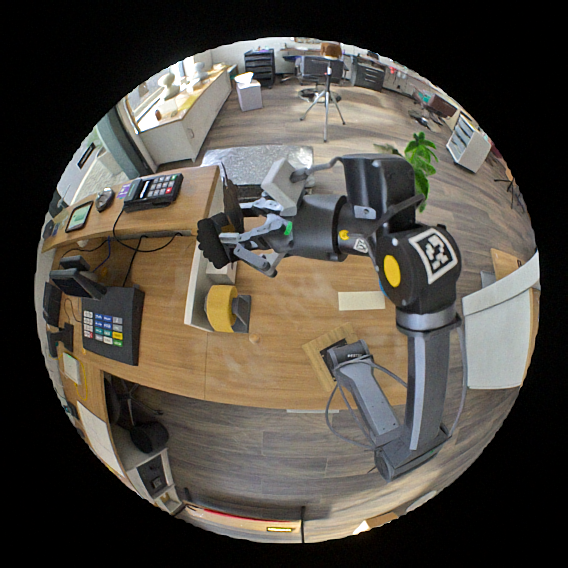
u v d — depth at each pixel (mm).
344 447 1326
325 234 230
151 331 652
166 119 1393
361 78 2189
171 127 1451
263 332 651
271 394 607
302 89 2324
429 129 2165
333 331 640
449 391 1389
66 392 697
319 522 1094
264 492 1224
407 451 193
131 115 1110
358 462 1286
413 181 163
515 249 1714
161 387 608
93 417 676
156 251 721
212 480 1244
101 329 598
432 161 1974
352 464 1283
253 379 618
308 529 1056
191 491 1190
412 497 1089
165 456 1247
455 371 1428
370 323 653
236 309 521
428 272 144
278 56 2040
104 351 594
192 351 638
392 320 654
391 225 183
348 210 227
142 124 1421
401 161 159
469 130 1311
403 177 160
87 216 544
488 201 1874
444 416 1335
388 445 227
